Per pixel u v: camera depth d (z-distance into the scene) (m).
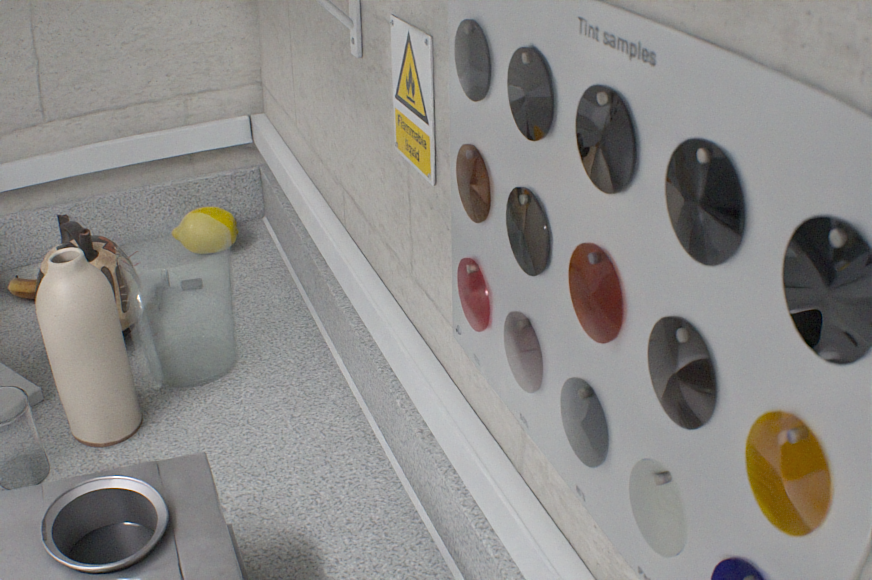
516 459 0.648
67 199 1.336
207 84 1.340
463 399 0.725
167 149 1.339
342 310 1.025
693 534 0.417
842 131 0.274
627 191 0.419
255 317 1.187
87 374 0.896
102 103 1.288
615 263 0.444
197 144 1.354
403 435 0.872
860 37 0.261
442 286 0.730
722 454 0.383
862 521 0.295
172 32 1.279
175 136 1.334
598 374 0.485
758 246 0.333
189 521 0.652
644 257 0.417
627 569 0.508
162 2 1.251
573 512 0.569
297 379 1.061
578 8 0.422
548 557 0.569
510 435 0.651
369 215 0.903
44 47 1.209
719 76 0.332
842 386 0.299
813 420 0.318
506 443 0.662
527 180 0.522
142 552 0.605
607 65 0.410
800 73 0.296
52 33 1.204
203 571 0.606
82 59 1.243
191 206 1.405
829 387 0.306
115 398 0.928
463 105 0.590
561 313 0.514
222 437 0.964
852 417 0.295
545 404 0.562
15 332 1.159
